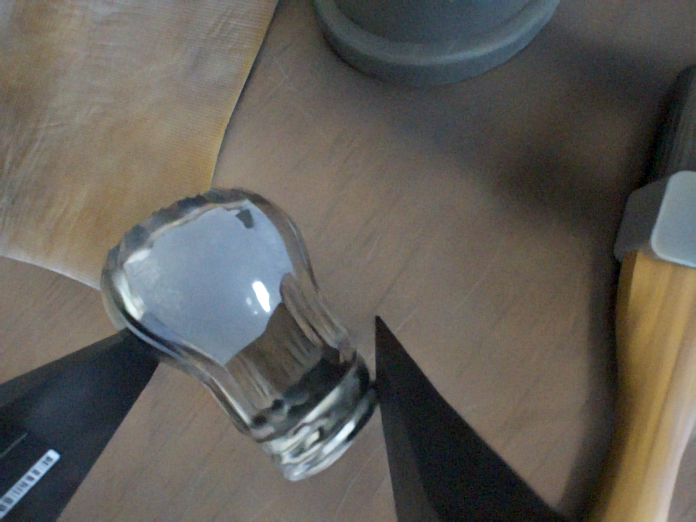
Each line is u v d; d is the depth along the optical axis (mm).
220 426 115
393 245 115
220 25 139
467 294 108
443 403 55
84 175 139
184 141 132
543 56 116
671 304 85
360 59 120
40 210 140
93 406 74
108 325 129
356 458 106
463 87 119
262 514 108
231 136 133
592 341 100
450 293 109
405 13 99
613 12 115
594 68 112
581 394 98
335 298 115
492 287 107
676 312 85
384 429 74
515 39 107
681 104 95
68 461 70
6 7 150
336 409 72
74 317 132
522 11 106
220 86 134
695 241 85
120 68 146
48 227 137
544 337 102
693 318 83
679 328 84
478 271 109
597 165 108
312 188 123
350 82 128
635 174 105
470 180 114
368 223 118
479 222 111
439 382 105
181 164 131
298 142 127
